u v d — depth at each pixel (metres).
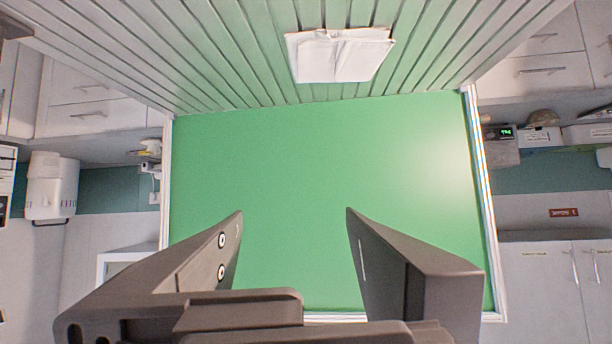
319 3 0.362
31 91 1.080
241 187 0.727
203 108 0.738
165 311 0.052
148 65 0.500
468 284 0.064
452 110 0.680
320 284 0.661
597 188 1.320
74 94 1.070
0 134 0.953
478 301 0.065
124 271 0.066
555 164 1.362
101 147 1.148
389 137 0.692
